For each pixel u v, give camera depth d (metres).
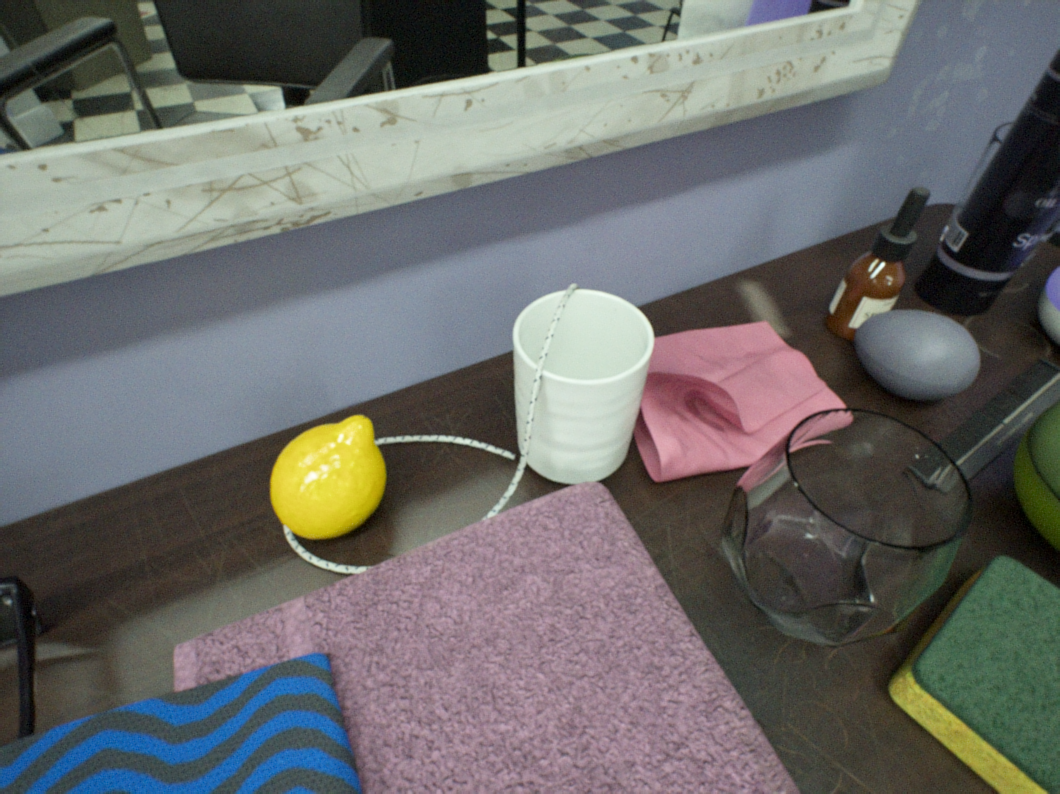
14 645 0.308
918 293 0.514
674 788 0.239
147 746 0.248
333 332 0.377
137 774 0.242
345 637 0.279
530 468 0.386
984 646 0.282
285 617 0.286
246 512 0.361
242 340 0.350
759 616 0.322
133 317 0.312
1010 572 0.307
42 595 0.326
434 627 0.282
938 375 0.391
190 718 0.254
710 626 0.317
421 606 0.289
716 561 0.344
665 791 0.238
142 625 0.315
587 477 0.363
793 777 0.273
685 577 0.337
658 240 0.464
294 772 0.235
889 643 0.314
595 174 0.393
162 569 0.336
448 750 0.247
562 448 0.341
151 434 0.364
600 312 0.355
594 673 0.268
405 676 0.267
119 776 0.241
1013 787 0.262
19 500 0.352
